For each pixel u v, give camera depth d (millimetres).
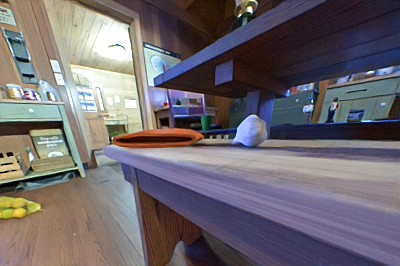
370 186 88
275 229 134
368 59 597
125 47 3313
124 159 345
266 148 235
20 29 1350
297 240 122
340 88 1713
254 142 242
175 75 637
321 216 88
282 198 102
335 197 82
